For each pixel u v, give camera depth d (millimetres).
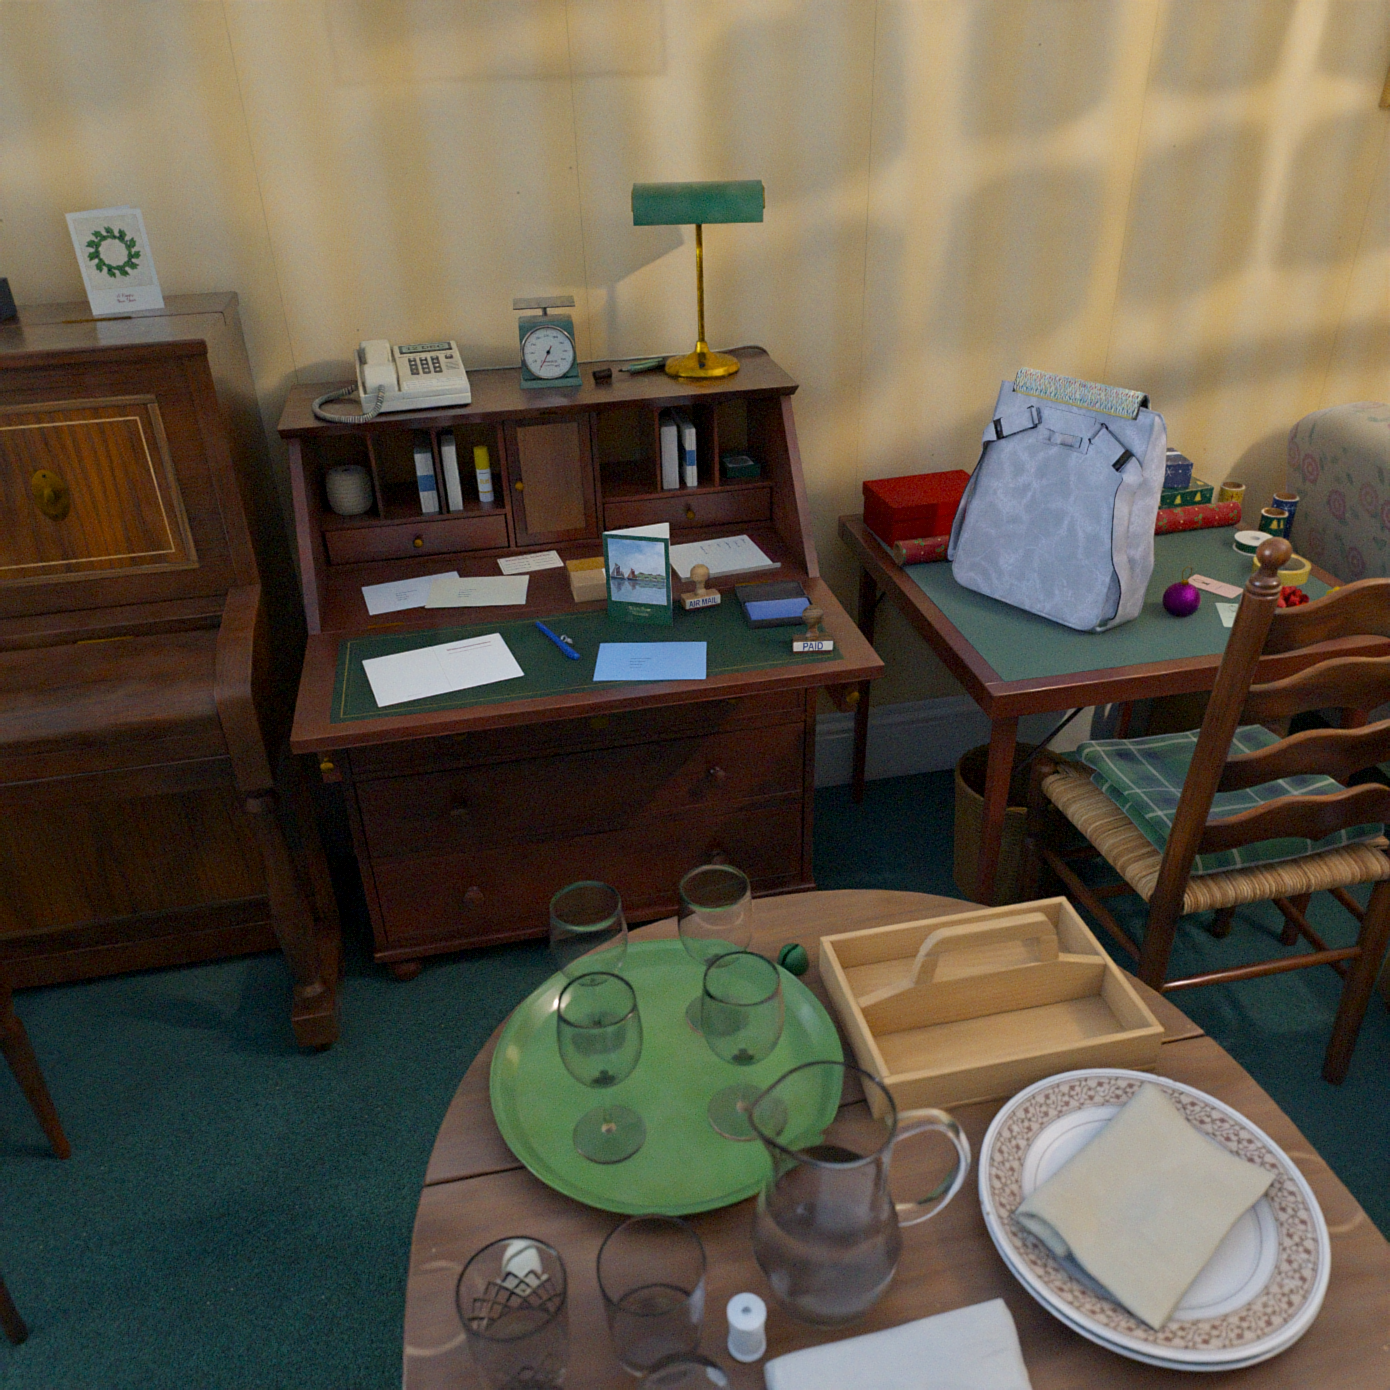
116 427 1722
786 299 2202
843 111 2060
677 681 1676
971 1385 835
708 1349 876
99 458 1738
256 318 2027
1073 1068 1069
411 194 1982
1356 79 2222
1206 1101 1022
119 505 1777
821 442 2357
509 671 1711
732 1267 932
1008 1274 921
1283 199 2309
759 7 1954
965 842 2342
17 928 2121
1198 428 2523
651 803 2134
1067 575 1906
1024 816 2220
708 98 2005
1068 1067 1067
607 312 2145
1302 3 2133
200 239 1949
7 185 1856
